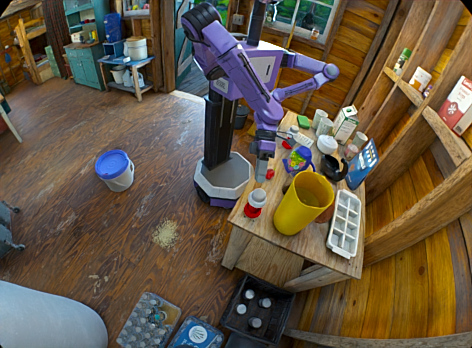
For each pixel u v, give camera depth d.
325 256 0.587
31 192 1.268
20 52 2.515
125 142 1.871
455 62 0.304
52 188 1.359
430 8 0.491
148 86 2.450
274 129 0.543
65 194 1.358
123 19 1.862
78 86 2.667
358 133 0.969
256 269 1.132
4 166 1.341
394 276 0.517
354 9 1.073
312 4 2.511
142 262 1.176
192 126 2.177
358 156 0.789
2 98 1.092
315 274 0.755
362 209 0.740
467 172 0.252
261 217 0.653
